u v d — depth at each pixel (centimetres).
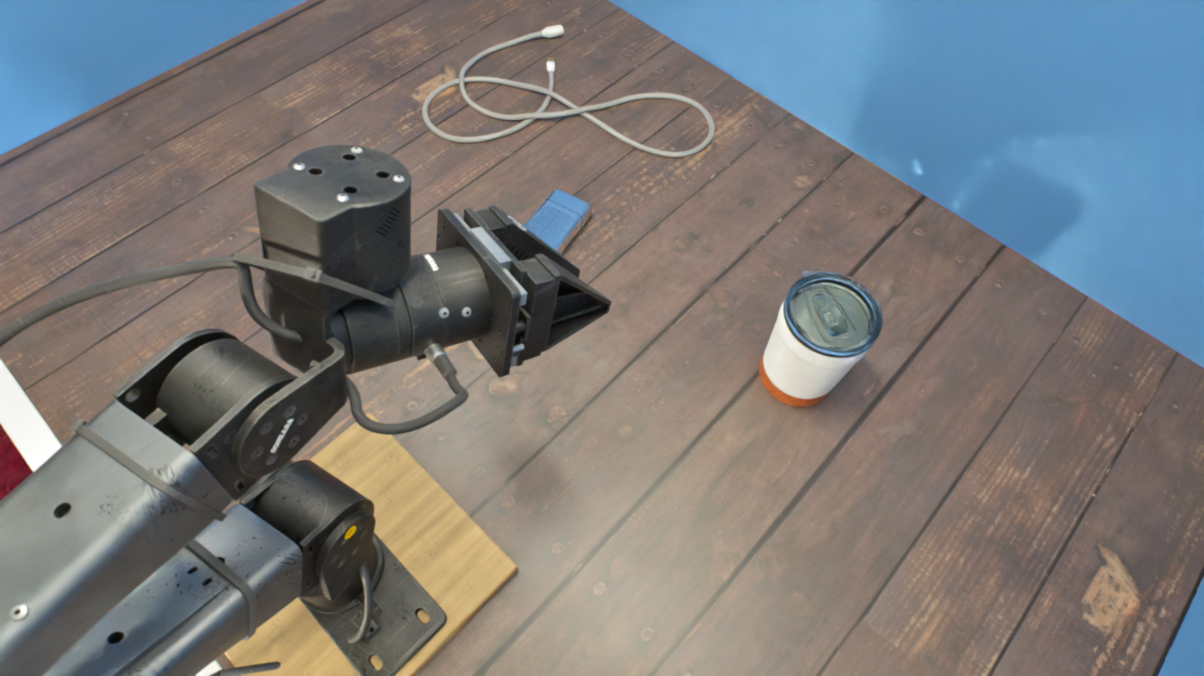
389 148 82.5
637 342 70.2
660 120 86.5
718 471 63.6
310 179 32.8
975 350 71.2
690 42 92.4
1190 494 64.1
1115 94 60.7
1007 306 74.1
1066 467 65.0
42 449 62.6
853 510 62.2
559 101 87.6
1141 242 67.3
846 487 63.3
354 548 47.0
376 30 93.3
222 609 37.8
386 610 54.0
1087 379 69.9
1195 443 66.7
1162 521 62.7
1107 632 57.7
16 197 76.8
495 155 82.5
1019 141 69.5
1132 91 59.6
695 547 60.0
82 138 81.6
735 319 72.0
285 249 32.9
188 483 29.9
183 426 31.8
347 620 53.6
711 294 73.5
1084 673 56.0
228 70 88.3
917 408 67.6
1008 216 75.7
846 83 79.4
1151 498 63.8
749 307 72.8
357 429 62.6
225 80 87.4
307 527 43.6
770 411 66.8
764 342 70.7
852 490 63.1
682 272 74.8
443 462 63.1
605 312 51.0
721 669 55.2
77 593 27.2
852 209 80.2
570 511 61.2
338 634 53.0
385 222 33.6
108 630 35.0
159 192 77.8
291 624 54.2
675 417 66.2
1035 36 62.2
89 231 74.8
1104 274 72.1
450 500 59.6
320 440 63.7
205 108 84.8
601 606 57.3
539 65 90.9
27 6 72.9
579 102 87.6
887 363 70.0
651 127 85.8
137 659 34.5
